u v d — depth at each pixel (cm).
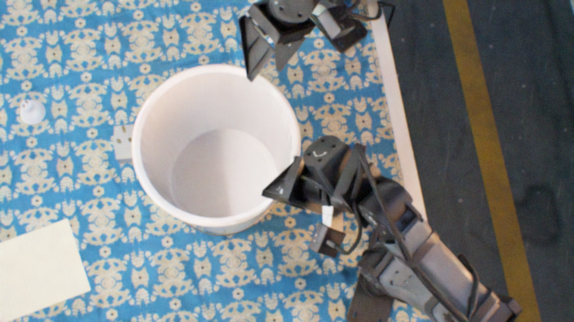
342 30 117.7
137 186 156.7
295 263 153.6
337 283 152.9
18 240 153.4
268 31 121.4
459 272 111.2
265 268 153.3
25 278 151.6
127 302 151.0
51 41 163.9
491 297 111.1
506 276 245.0
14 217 154.5
